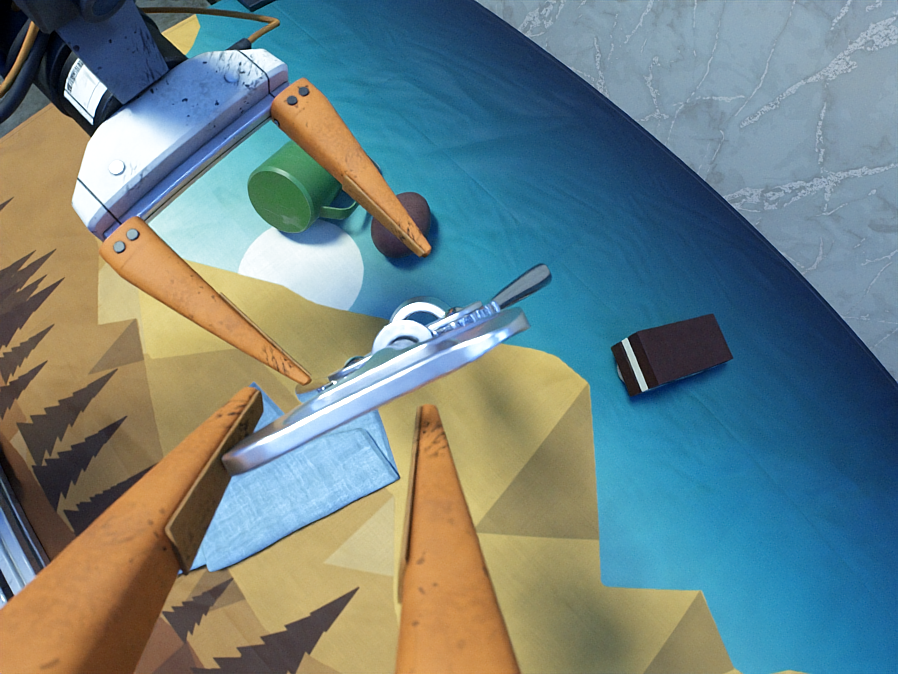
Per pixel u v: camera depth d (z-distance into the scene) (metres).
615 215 0.545
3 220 0.490
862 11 0.307
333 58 0.602
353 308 0.483
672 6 0.447
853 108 0.366
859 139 0.380
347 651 0.374
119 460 0.413
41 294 0.462
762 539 0.428
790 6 0.352
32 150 0.528
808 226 0.491
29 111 1.510
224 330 0.165
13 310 0.453
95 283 0.472
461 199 0.536
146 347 0.453
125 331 0.457
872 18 0.304
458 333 0.103
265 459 0.084
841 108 0.376
